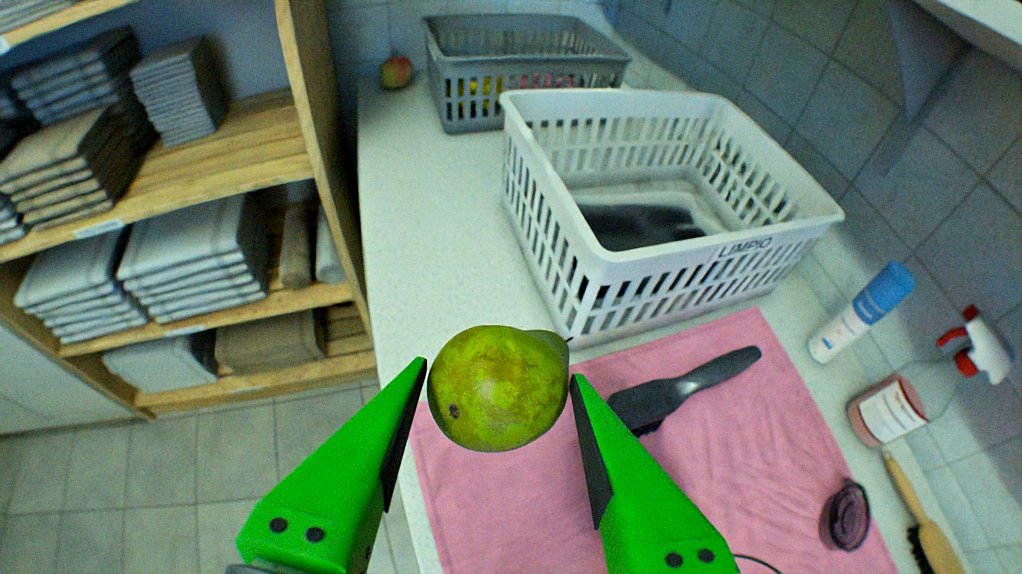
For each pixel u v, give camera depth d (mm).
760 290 554
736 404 462
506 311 524
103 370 883
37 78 422
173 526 901
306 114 557
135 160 620
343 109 1004
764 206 576
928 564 304
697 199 713
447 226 610
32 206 450
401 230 597
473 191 665
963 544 320
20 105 453
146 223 747
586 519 370
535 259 530
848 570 318
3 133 417
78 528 790
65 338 705
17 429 822
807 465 409
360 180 664
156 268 687
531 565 337
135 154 663
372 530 90
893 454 413
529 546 349
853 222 514
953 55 281
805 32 498
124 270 657
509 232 613
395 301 518
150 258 681
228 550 904
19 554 662
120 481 936
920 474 390
